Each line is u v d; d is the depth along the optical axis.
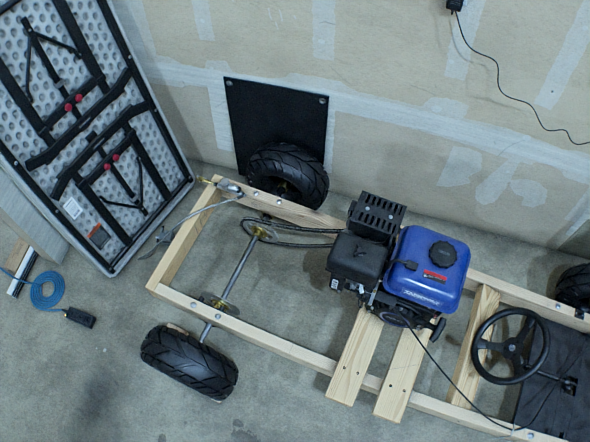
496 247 1.839
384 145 1.619
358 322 1.353
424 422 1.482
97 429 1.464
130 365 1.599
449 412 1.234
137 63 1.461
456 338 1.641
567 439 1.229
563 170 1.405
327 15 1.199
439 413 1.250
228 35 1.368
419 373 1.577
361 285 1.197
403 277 1.063
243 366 1.604
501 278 1.764
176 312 1.712
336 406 1.524
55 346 1.627
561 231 1.700
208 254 1.842
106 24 1.298
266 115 1.652
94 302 1.730
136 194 1.694
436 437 1.450
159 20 1.377
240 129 1.766
